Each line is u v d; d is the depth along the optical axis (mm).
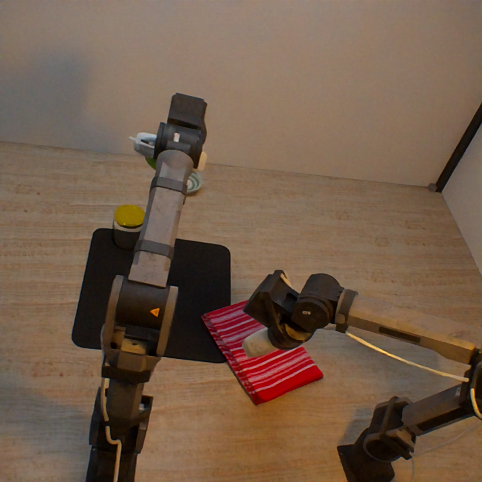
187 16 1436
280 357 1326
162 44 1478
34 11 1390
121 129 1634
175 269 1444
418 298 1560
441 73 1618
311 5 1450
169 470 1119
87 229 1475
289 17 1465
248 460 1165
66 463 1087
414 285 1589
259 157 1748
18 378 1177
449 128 1748
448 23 1520
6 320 1257
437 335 922
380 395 1332
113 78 1527
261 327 1369
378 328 954
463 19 1516
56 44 1450
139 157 1698
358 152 1774
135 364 835
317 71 1574
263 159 1755
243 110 1633
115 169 1643
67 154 1642
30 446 1094
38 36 1432
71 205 1517
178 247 1494
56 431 1123
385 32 1518
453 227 1790
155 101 1585
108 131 1634
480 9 1502
